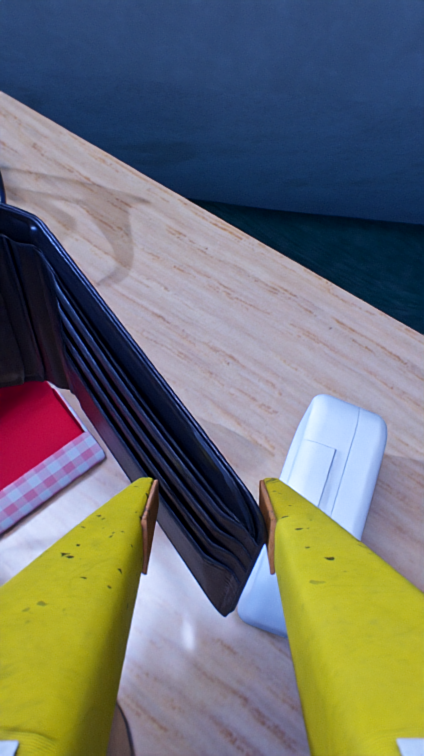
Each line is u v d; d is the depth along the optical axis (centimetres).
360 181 124.0
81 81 95.9
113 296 46.2
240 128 104.6
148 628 36.8
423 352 45.5
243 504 13.1
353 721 6.7
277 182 128.5
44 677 7.3
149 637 36.6
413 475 41.6
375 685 7.1
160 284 46.8
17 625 8.4
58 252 16.5
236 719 35.1
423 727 6.4
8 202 49.2
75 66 91.7
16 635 8.2
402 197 130.8
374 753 6.2
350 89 89.6
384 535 39.8
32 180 50.3
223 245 48.6
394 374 44.7
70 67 92.2
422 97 90.1
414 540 39.8
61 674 7.4
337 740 6.9
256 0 74.3
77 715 7.0
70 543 11.4
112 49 86.7
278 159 116.4
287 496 14.4
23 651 7.8
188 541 17.0
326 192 132.0
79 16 81.0
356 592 9.4
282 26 78.2
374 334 46.0
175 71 89.5
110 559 10.7
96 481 40.3
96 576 10.0
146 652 36.3
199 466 14.5
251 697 35.6
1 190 45.2
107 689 8.6
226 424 42.4
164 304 46.1
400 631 8.3
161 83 92.8
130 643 36.5
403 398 43.9
